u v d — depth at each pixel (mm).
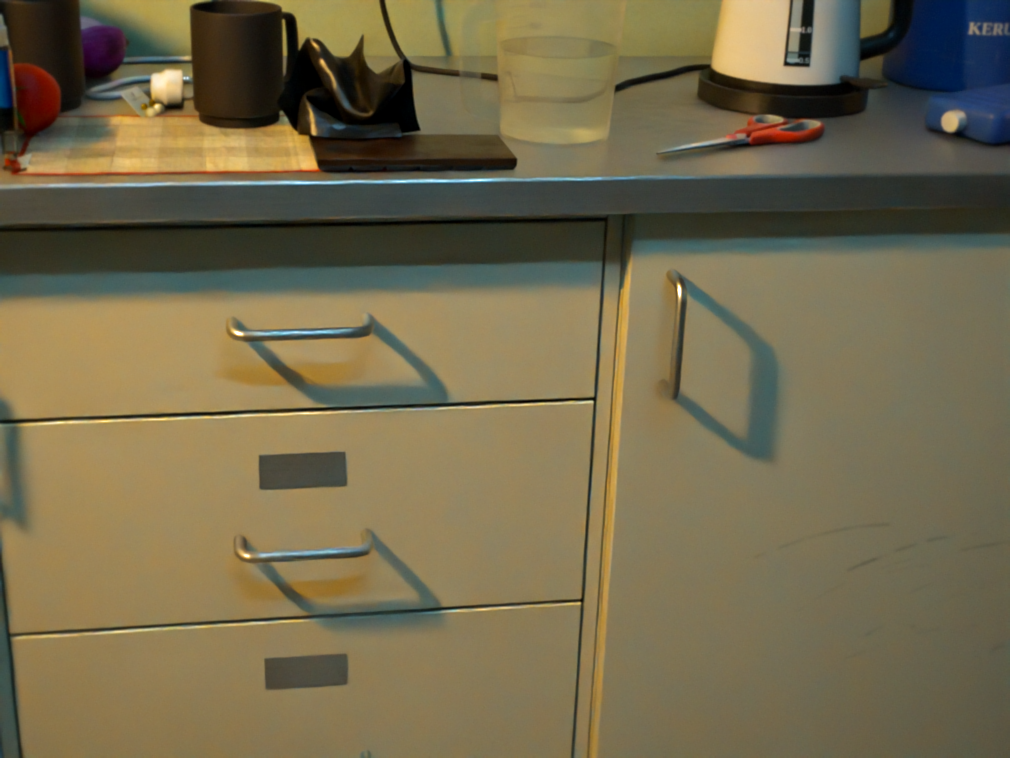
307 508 1456
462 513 1486
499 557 1512
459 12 1810
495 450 1466
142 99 1491
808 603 1574
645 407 1456
